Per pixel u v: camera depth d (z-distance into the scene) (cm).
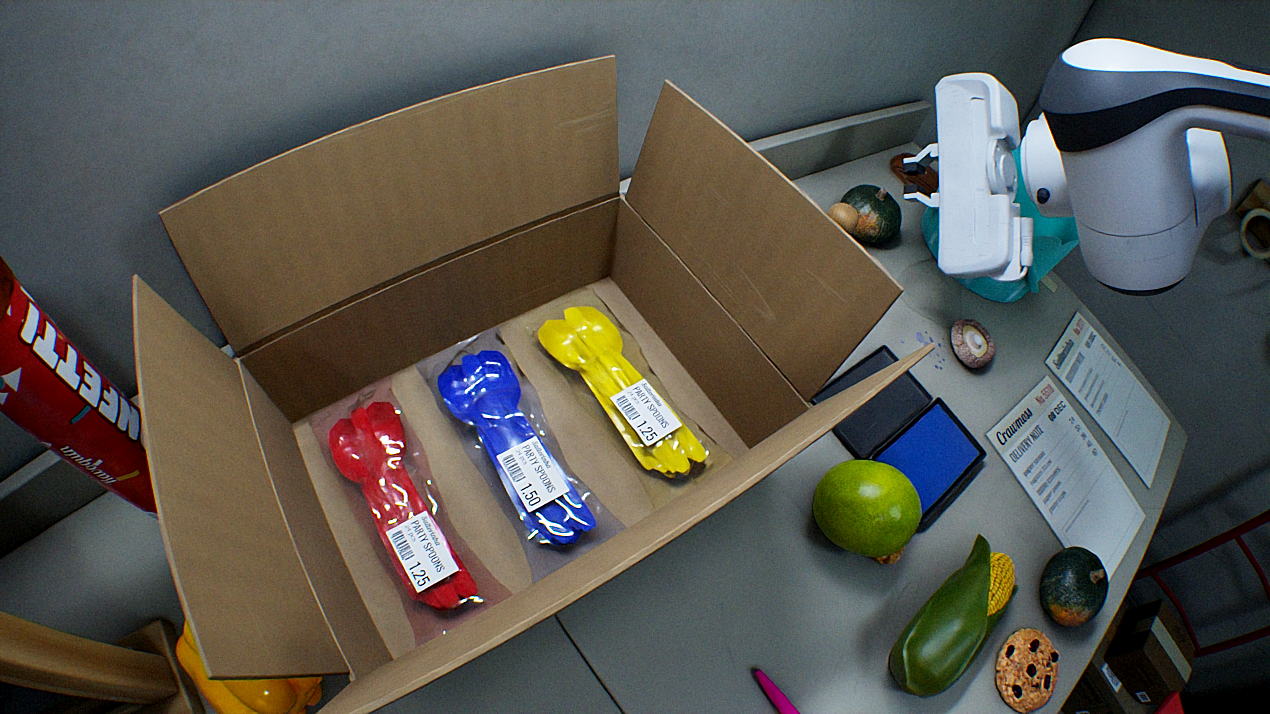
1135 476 47.6
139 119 19.2
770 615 36.5
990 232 43.1
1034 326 57.3
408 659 19.9
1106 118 22.6
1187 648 85.6
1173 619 90.1
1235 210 70.5
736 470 24.6
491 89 30.9
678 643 34.8
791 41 46.2
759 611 36.6
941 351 52.4
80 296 22.6
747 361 38.2
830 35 48.3
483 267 39.5
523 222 38.6
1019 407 49.7
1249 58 53.2
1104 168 24.9
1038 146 36.3
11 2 9.2
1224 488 89.4
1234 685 86.8
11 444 23.0
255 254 27.4
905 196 51.4
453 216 34.8
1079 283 113.6
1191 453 97.2
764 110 52.7
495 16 29.2
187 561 15.4
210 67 20.3
